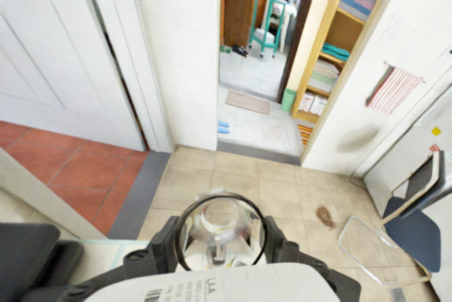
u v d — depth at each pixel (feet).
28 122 3.718
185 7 2.877
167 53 3.324
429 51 3.731
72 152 3.807
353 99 4.408
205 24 3.060
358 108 4.618
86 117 3.651
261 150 5.946
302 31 6.270
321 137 5.250
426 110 4.870
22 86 3.187
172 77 3.643
